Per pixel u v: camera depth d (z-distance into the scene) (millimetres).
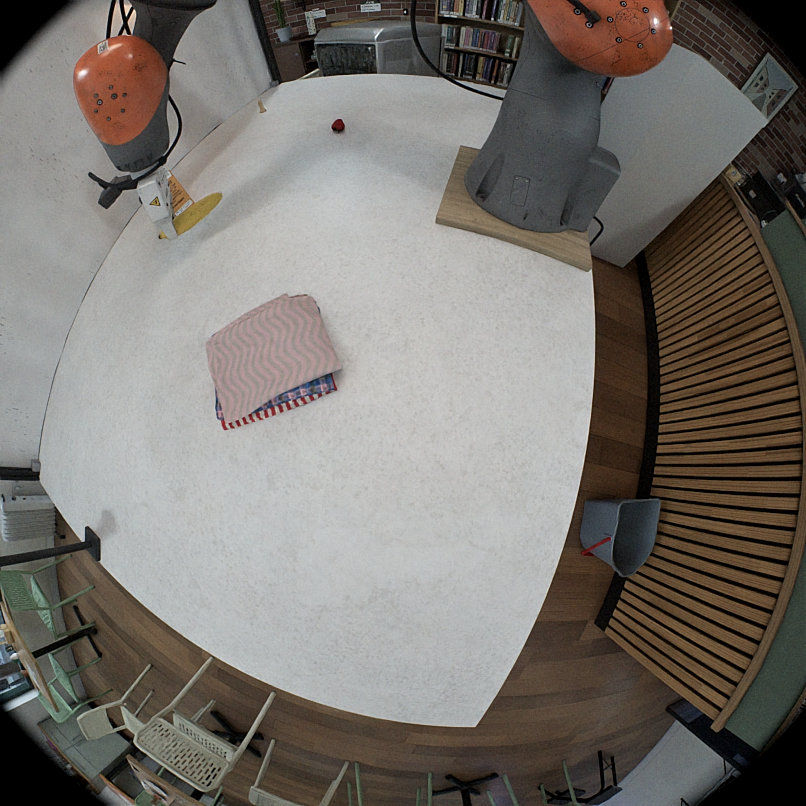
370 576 297
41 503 754
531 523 310
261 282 391
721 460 588
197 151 538
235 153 506
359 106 548
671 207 776
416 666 261
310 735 705
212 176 483
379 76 638
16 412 240
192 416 342
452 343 364
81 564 872
